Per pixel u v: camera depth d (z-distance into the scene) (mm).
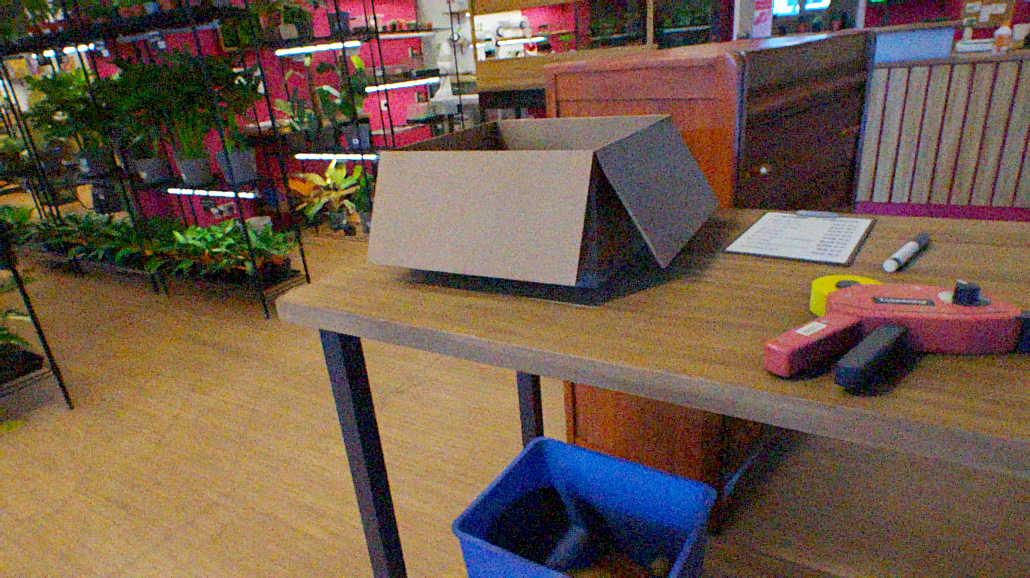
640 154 814
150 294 3792
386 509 992
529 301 760
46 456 2205
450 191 805
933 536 1512
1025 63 3282
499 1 4988
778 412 527
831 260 787
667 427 1552
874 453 1817
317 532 1720
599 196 743
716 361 581
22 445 2289
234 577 1593
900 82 3591
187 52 2880
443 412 2238
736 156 1197
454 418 2195
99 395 2606
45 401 2599
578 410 1766
